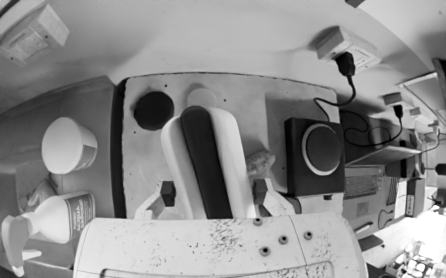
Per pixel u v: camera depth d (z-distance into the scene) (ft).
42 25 0.277
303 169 1.298
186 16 0.665
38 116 1.075
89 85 1.079
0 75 0.385
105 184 1.269
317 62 1.091
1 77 0.410
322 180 1.336
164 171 1.290
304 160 1.296
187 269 0.306
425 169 2.599
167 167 1.293
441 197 5.817
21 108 0.912
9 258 0.366
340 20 0.592
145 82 1.220
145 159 1.260
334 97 1.523
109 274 0.285
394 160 1.856
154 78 1.231
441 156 2.192
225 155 0.456
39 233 1.578
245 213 0.489
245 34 0.848
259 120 1.395
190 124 0.410
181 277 0.302
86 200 1.105
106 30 0.613
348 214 2.126
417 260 6.335
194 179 0.484
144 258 0.313
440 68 0.445
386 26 0.482
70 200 0.911
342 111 2.087
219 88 1.326
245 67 1.258
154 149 1.268
